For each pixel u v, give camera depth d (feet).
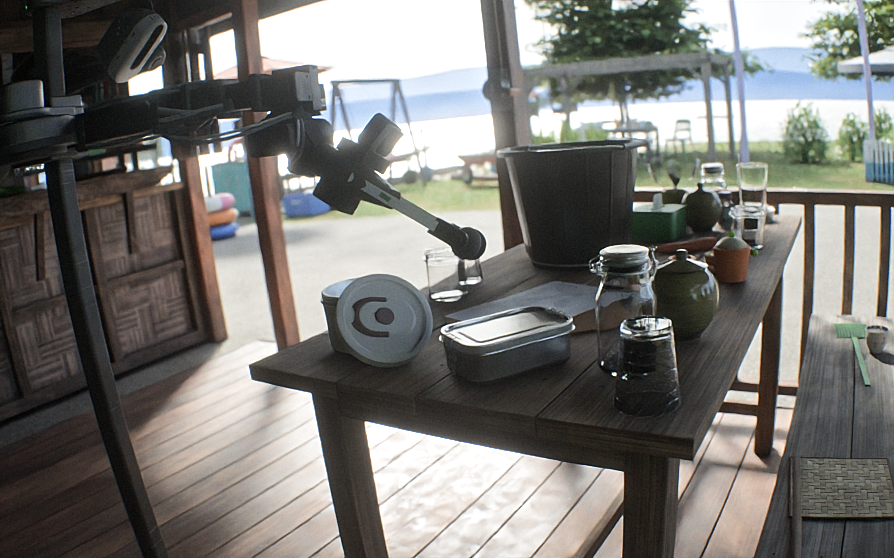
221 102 2.554
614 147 4.349
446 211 26.768
